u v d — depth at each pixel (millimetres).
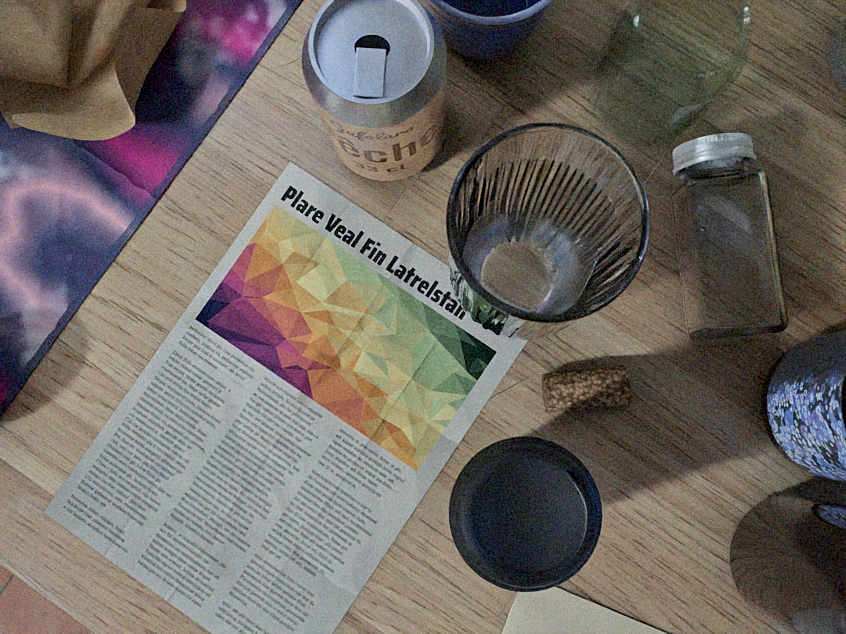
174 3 488
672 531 462
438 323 475
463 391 471
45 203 486
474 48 455
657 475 465
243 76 491
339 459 469
